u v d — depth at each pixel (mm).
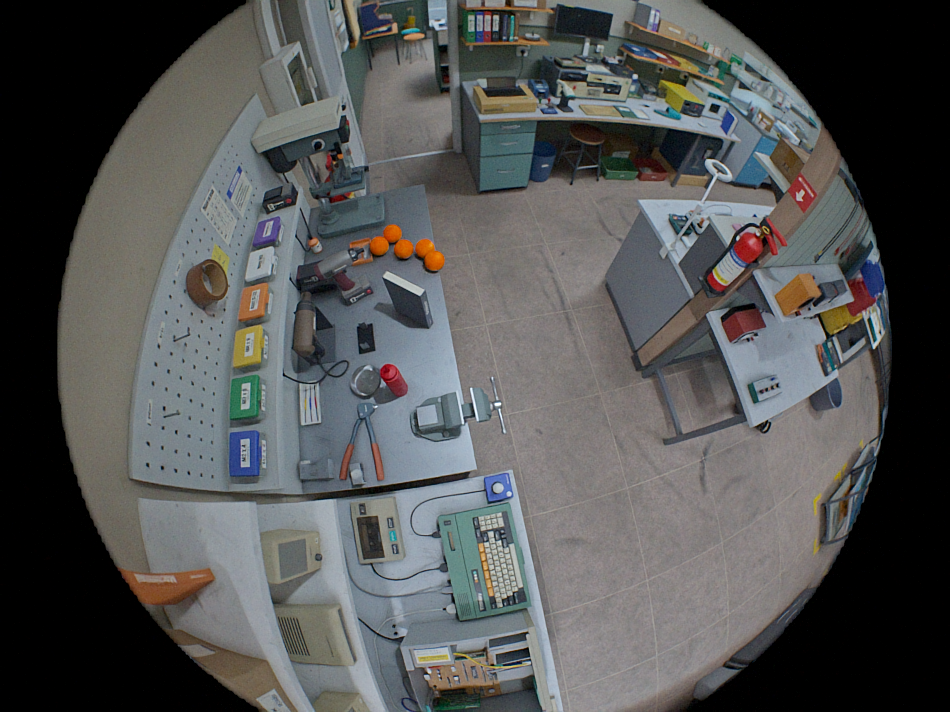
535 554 1584
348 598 528
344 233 1338
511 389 1957
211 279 630
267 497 758
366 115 3268
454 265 2313
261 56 803
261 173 921
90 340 277
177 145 480
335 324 1163
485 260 2330
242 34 585
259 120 868
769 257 882
